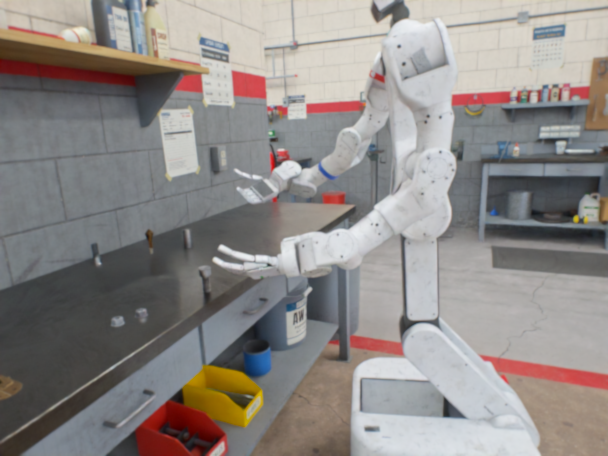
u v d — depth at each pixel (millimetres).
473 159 4948
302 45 5406
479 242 4524
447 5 4676
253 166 2453
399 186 1059
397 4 1124
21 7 1187
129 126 1575
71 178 1364
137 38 1388
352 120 5388
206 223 1888
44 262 1295
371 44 5081
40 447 658
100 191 1472
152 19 1449
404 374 1556
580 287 3232
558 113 4517
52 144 1297
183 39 1826
